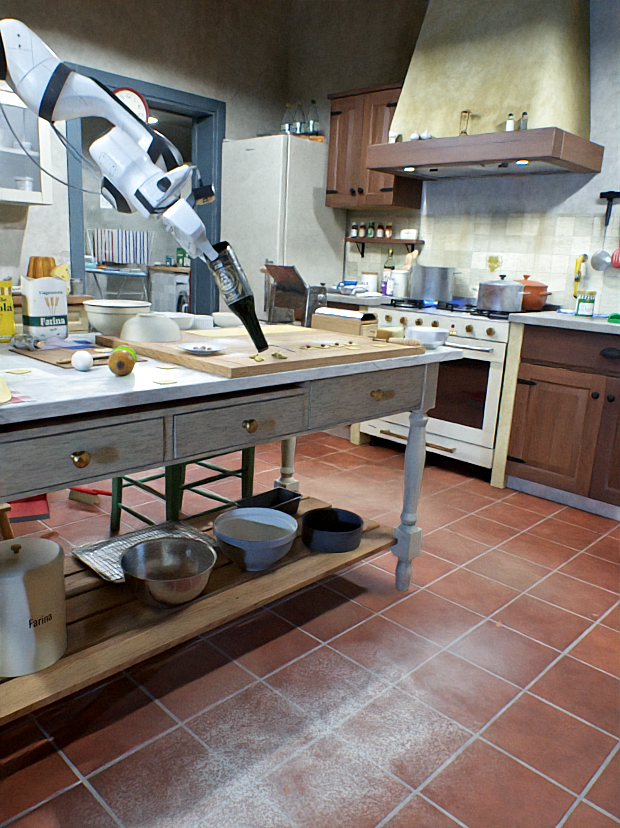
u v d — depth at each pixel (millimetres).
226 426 1514
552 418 3126
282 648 1912
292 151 4087
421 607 2177
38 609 1418
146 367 1490
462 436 3476
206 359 1495
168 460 1422
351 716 1644
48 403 1127
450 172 3729
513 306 3298
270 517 2106
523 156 3047
